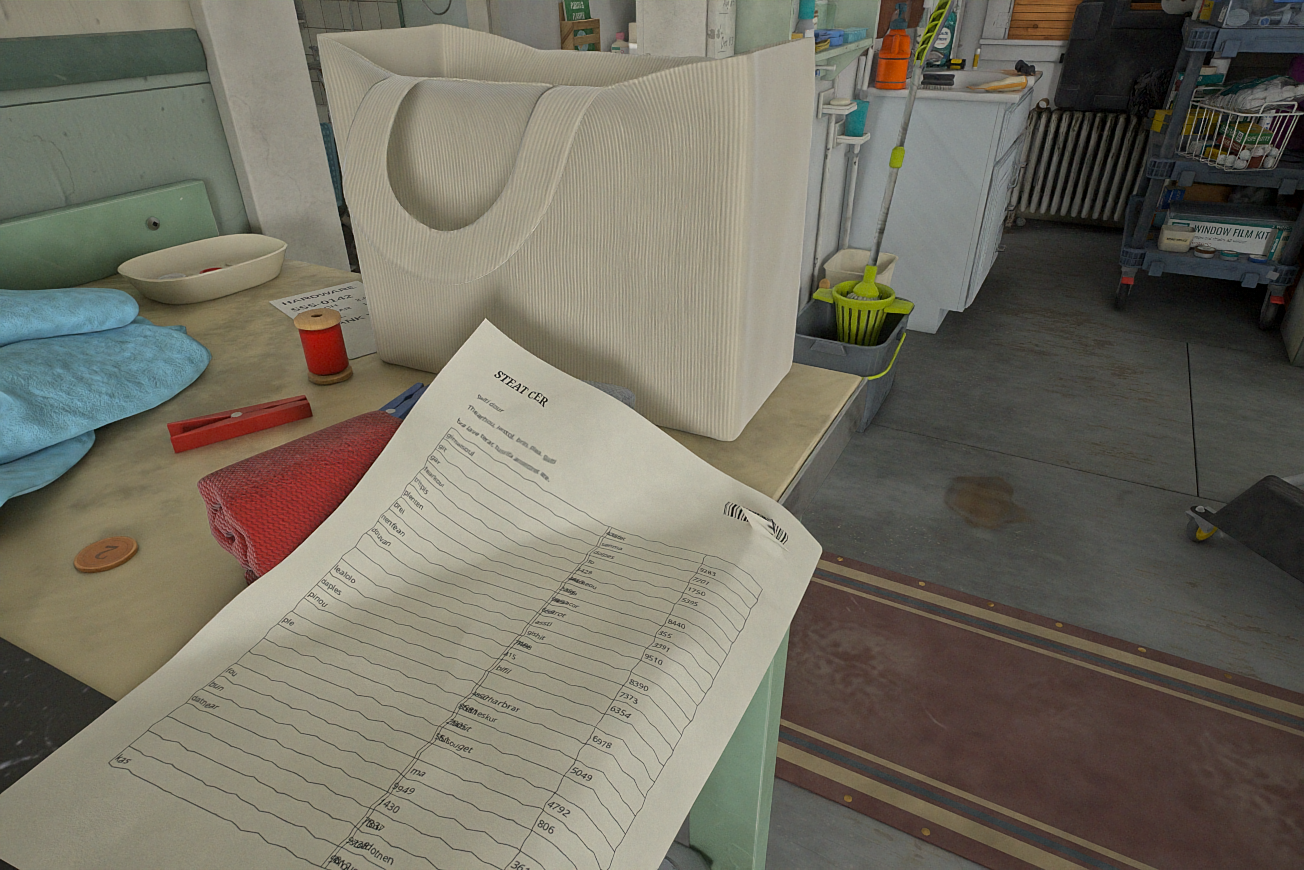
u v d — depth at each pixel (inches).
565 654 12.73
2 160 25.22
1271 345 108.83
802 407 19.77
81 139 26.95
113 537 15.30
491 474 15.44
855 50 87.59
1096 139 144.99
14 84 24.87
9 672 12.50
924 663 60.01
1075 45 141.86
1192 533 71.71
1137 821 49.23
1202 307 120.65
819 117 92.07
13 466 16.66
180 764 11.01
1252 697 57.39
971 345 109.61
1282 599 66.28
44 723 11.67
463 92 17.04
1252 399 95.78
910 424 91.11
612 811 10.84
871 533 73.83
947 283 109.08
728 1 64.20
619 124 16.17
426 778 10.83
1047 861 47.04
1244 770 52.33
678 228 16.55
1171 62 137.01
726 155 15.22
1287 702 57.04
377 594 13.94
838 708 56.43
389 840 10.05
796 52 16.79
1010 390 98.15
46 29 25.46
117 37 27.03
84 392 18.38
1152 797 50.62
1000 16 149.13
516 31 132.25
